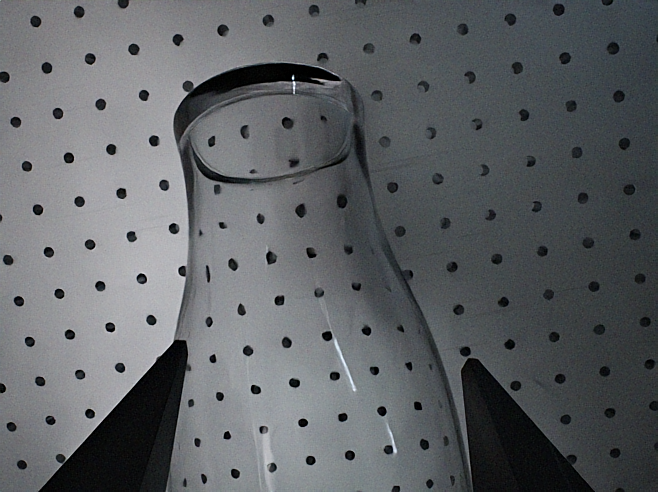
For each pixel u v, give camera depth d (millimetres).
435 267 290
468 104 278
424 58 276
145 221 294
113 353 305
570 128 277
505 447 101
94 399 309
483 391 114
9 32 283
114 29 281
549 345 293
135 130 287
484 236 286
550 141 278
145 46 281
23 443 315
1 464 317
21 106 288
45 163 292
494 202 284
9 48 285
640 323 295
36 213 298
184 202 291
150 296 299
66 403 310
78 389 309
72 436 313
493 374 296
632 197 280
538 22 271
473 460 115
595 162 279
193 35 279
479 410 114
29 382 309
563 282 288
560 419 304
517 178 281
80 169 291
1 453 316
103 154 290
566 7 269
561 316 290
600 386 294
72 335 311
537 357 294
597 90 274
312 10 283
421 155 282
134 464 90
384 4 273
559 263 286
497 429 105
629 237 283
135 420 98
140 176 290
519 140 279
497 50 273
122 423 97
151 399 103
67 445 314
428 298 292
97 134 289
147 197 292
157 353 304
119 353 305
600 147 277
